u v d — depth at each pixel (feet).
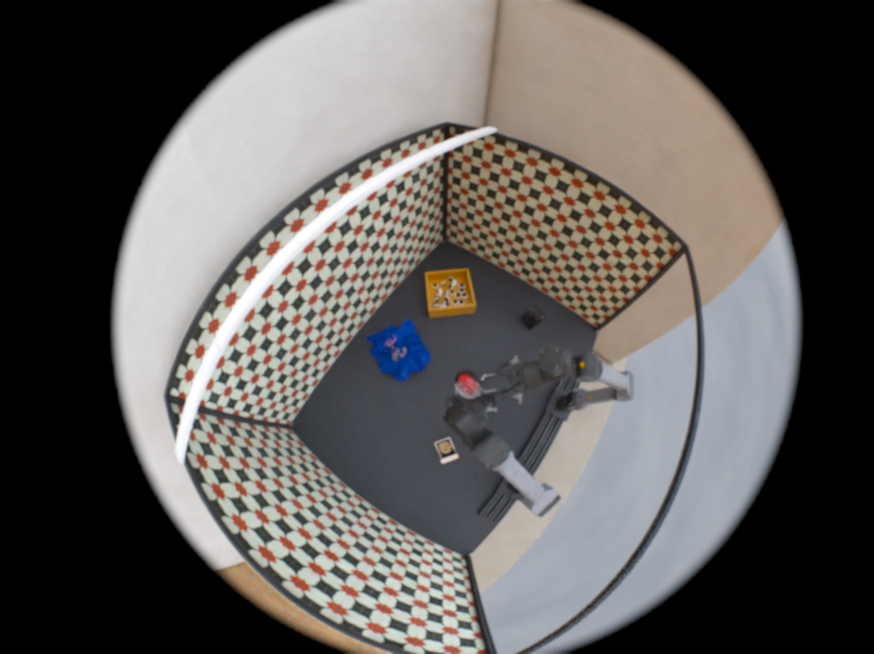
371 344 3.492
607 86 1.269
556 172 2.153
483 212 3.389
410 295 3.891
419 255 4.027
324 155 1.507
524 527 4.284
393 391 3.209
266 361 1.960
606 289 3.051
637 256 2.266
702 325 1.069
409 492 2.583
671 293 3.299
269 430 2.169
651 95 0.861
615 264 2.618
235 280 1.228
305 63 0.475
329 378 3.210
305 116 0.996
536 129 2.755
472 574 1.555
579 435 5.463
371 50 0.765
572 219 2.561
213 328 1.137
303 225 1.656
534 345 3.612
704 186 1.330
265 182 1.154
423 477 2.701
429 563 1.602
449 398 2.041
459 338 3.607
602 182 1.831
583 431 5.510
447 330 3.654
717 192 1.152
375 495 2.510
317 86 0.805
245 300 0.907
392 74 1.222
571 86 1.650
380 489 2.562
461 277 4.033
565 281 3.512
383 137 1.919
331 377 3.219
